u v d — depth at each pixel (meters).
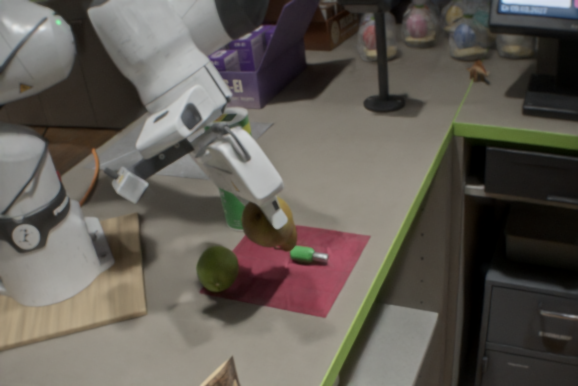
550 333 1.481
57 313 0.826
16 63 0.667
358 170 1.075
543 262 1.466
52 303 0.842
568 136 1.119
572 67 1.185
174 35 0.613
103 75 3.633
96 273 0.885
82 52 3.582
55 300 0.842
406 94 1.335
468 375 1.881
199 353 0.750
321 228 0.937
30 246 0.795
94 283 0.873
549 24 1.102
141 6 0.591
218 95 0.648
